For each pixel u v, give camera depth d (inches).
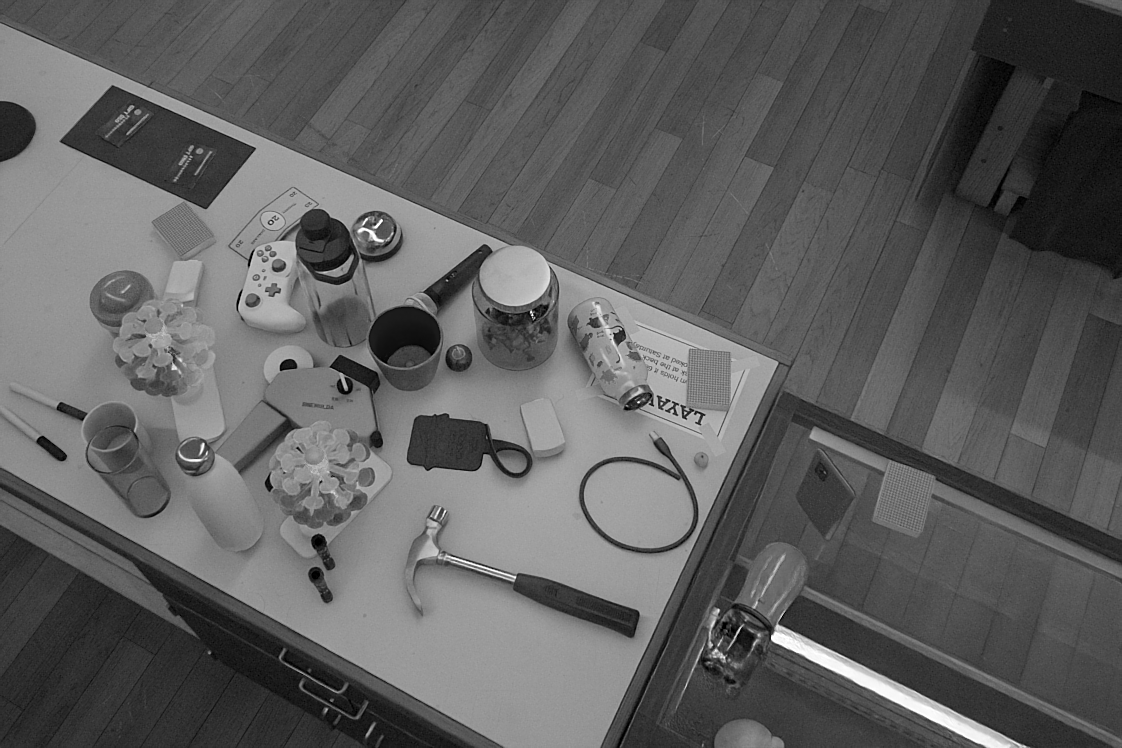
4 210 74.98
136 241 73.71
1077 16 91.72
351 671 59.68
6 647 96.11
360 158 122.96
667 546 62.91
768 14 133.94
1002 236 117.65
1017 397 108.13
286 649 64.44
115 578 94.42
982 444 105.64
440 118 125.83
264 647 72.34
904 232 117.91
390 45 131.44
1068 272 115.37
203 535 63.51
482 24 133.14
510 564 62.64
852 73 129.19
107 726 92.84
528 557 62.85
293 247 71.39
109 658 95.63
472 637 60.59
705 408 67.35
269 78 128.88
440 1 135.08
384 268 72.62
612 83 128.46
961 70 129.41
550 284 64.90
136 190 75.82
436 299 69.77
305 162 77.02
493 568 61.74
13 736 92.43
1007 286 114.52
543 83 128.44
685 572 62.39
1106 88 95.58
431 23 133.24
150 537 63.45
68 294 71.64
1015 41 96.27
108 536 63.47
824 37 132.04
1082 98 99.46
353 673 59.62
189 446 55.00
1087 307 113.24
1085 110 99.65
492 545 63.20
